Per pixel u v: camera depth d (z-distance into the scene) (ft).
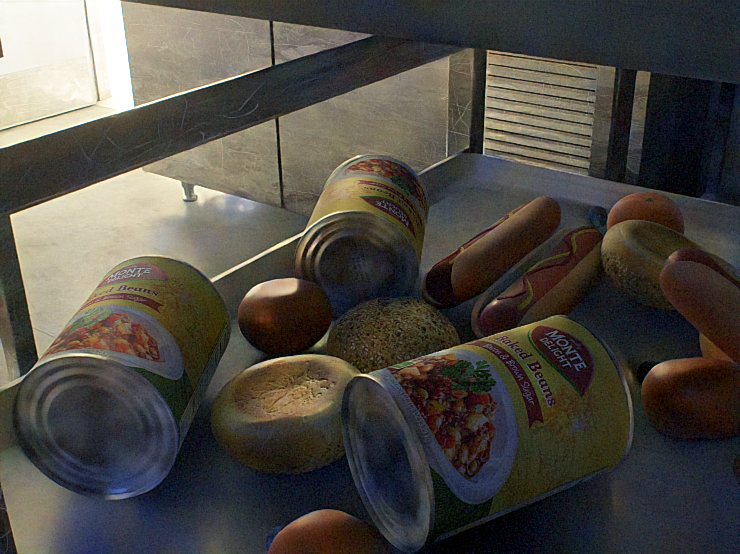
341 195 1.833
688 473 1.417
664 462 1.442
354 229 1.763
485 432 1.183
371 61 2.165
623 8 0.439
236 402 1.416
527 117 6.620
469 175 2.553
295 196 8.262
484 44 0.506
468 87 2.581
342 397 1.386
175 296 1.479
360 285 1.814
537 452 1.216
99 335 1.328
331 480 1.416
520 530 1.310
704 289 1.403
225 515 1.348
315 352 1.759
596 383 1.265
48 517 1.349
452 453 1.159
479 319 1.710
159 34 8.540
